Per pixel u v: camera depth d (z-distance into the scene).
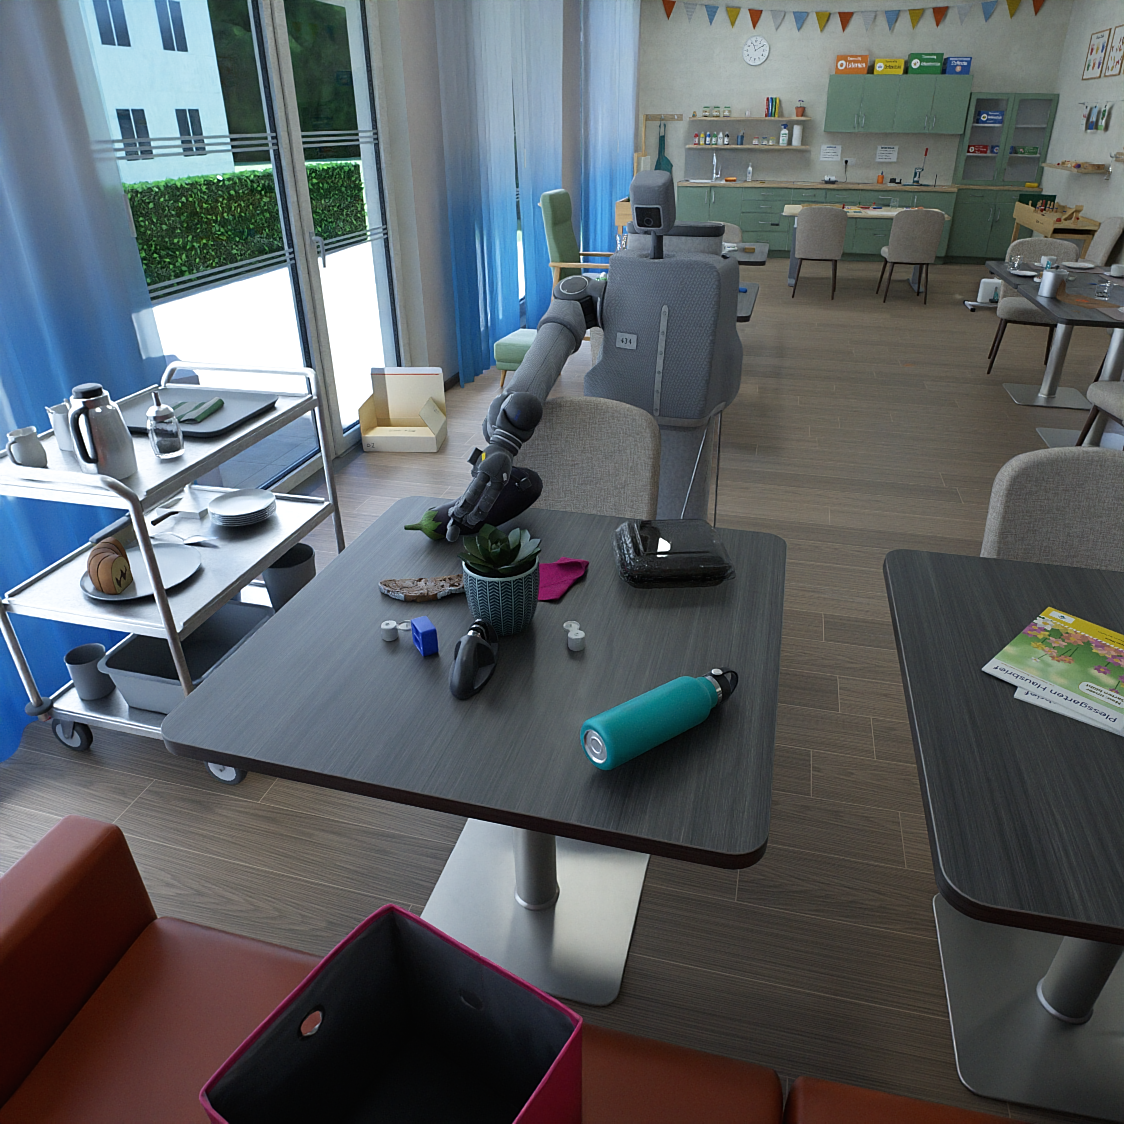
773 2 9.341
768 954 1.671
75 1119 0.976
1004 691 1.244
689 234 2.317
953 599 1.486
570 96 7.198
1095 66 7.749
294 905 1.789
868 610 2.846
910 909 1.760
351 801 2.069
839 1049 1.490
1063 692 1.227
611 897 1.791
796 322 6.902
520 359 5.126
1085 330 6.663
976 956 1.641
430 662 1.331
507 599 1.339
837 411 4.785
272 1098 0.841
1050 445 4.242
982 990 1.574
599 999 1.578
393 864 1.890
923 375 5.456
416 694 1.257
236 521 2.281
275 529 2.305
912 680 1.273
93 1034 1.077
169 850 1.926
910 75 9.072
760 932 1.718
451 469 4.040
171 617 1.808
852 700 2.407
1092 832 0.991
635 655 1.343
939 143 9.587
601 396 2.399
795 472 3.963
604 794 1.066
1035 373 5.502
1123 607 1.453
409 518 1.815
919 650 1.345
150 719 2.084
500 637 1.394
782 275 9.022
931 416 4.698
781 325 6.802
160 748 2.247
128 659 2.149
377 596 1.518
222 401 2.215
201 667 2.277
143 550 1.714
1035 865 0.949
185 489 2.569
